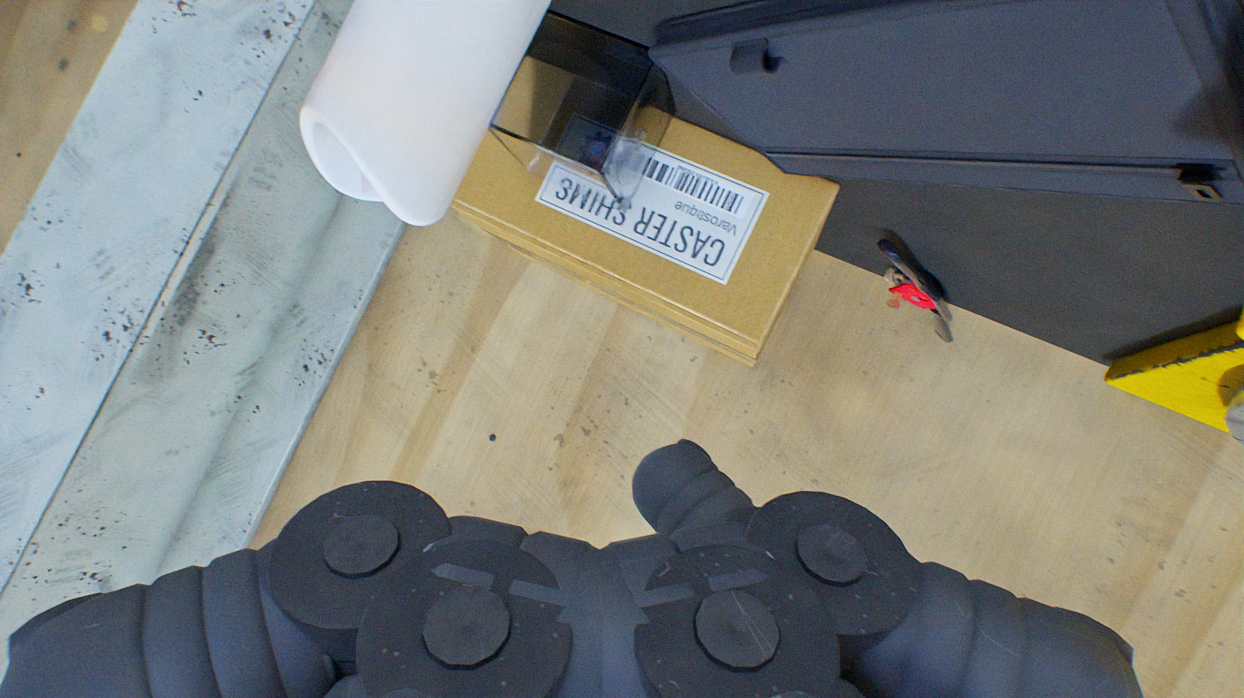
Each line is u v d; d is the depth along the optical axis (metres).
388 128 0.290
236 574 0.061
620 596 0.061
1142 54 0.196
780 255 0.447
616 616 0.059
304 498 0.832
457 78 0.298
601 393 0.741
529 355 0.771
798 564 0.065
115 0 1.056
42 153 1.057
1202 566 0.568
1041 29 0.206
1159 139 0.228
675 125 0.468
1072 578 0.594
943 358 0.647
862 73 0.274
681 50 0.331
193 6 0.647
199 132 0.618
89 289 0.624
